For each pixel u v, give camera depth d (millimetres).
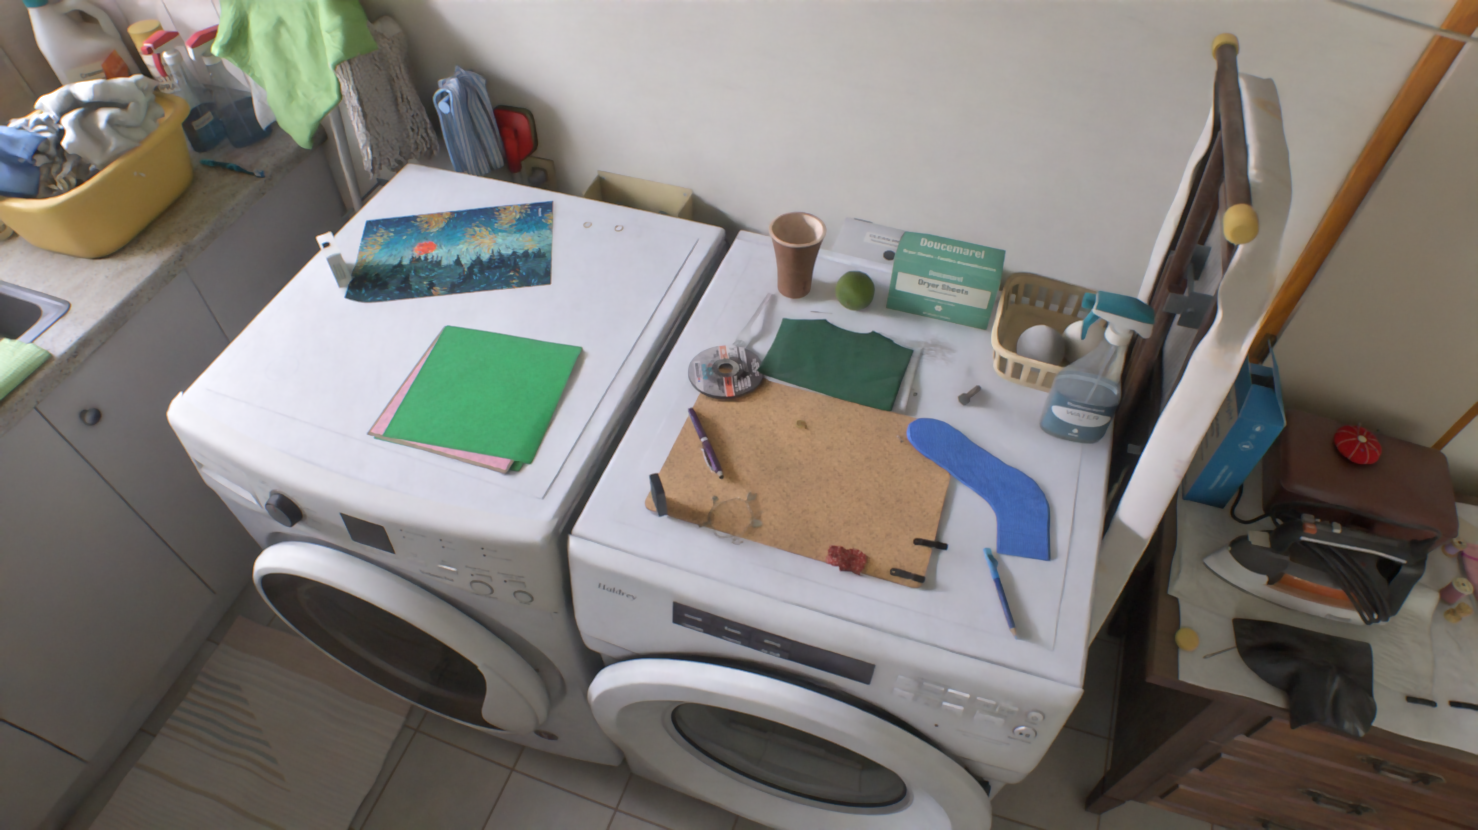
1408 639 1289
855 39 1356
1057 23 1227
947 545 1148
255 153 1824
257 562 1410
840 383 1332
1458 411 1430
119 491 1655
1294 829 1566
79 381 1510
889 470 1235
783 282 1436
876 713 1170
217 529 1948
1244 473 1373
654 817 1836
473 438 1256
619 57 1524
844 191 1589
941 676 1062
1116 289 1544
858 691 1134
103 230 1556
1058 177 1418
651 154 1670
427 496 1199
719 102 1531
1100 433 1250
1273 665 1229
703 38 1443
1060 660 1059
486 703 1399
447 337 1384
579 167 1754
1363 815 1439
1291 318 1420
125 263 1592
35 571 1515
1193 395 988
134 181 1579
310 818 1803
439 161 1869
